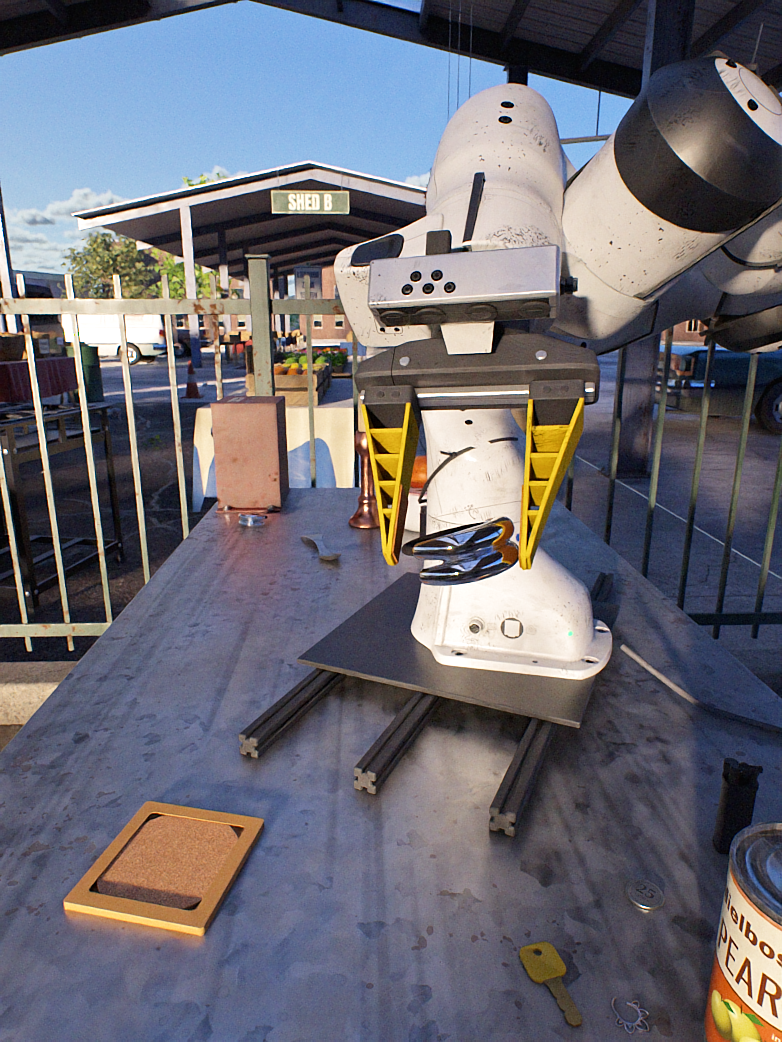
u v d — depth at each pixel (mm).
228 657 775
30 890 453
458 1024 366
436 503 716
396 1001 378
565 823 514
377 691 702
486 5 8461
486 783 560
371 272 328
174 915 427
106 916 432
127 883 454
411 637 765
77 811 527
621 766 582
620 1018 367
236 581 1009
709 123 356
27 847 490
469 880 461
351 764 584
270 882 459
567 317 464
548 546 1172
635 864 475
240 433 1367
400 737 588
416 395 368
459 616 713
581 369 341
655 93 371
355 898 447
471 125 419
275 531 1259
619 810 528
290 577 1025
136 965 399
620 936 419
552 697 640
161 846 486
